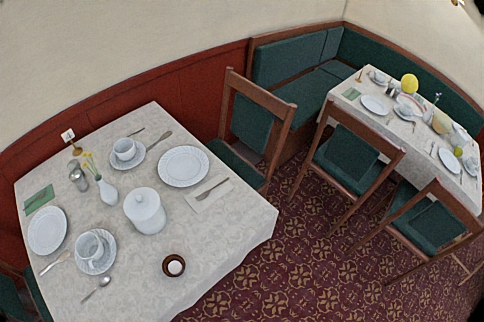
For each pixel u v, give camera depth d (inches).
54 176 29.04
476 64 43.91
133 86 37.57
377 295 45.33
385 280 47.85
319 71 78.79
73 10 22.27
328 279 48.95
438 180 25.98
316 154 50.54
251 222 27.34
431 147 39.49
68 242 22.94
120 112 39.35
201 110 56.24
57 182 28.42
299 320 42.49
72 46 25.61
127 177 30.30
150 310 19.55
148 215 22.39
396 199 43.45
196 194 29.33
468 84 51.35
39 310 22.68
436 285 44.29
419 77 65.46
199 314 42.66
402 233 39.20
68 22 22.85
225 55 50.30
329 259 52.43
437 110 51.44
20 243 33.25
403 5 57.48
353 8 73.67
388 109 47.11
